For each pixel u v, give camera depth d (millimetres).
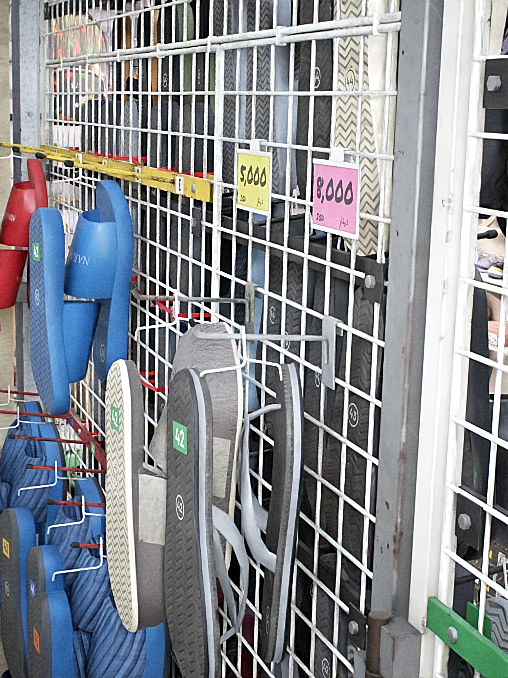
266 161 1142
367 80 1041
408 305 851
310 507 1312
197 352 1163
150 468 1244
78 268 1568
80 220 1587
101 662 1458
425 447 852
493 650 775
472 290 824
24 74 2286
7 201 2315
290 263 1313
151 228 1626
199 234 1348
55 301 1556
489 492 796
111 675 1450
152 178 1404
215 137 1294
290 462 969
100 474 1952
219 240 1310
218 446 1171
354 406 1052
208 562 974
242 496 997
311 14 1224
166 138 1556
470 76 789
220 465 1179
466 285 813
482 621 815
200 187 1321
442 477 846
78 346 1564
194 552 976
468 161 796
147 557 1163
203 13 1713
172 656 1559
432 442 841
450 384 833
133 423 1152
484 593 810
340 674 1158
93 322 1591
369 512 1034
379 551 914
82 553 1633
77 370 1564
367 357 1023
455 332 821
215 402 1156
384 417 895
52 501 1588
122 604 1205
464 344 830
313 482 1228
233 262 1270
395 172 860
